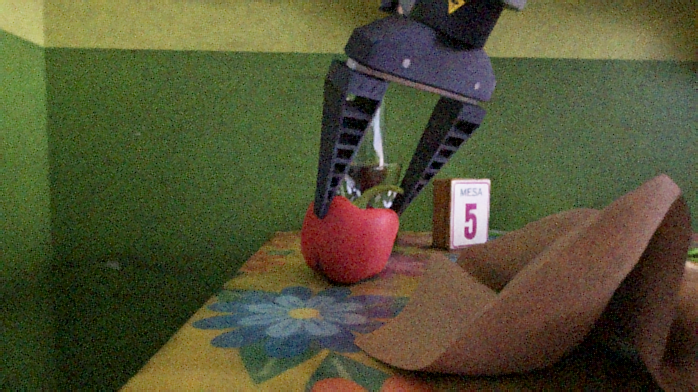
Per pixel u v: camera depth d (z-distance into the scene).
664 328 0.172
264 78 0.765
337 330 0.254
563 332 0.180
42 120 0.745
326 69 0.767
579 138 0.792
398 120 0.778
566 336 0.183
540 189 0.796
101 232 0.773
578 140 0.792
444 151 0.373
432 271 0.249
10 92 0.671
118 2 0.748
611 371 0.205
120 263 0.778
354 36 0.273
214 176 0.773
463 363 0.182
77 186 0.766
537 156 0.792
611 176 0.799
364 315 0.281
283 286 0.349
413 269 0.415
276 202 0.780
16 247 0.687
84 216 0.770
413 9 0.290
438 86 0.305
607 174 0.799
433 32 0.276
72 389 0.790
